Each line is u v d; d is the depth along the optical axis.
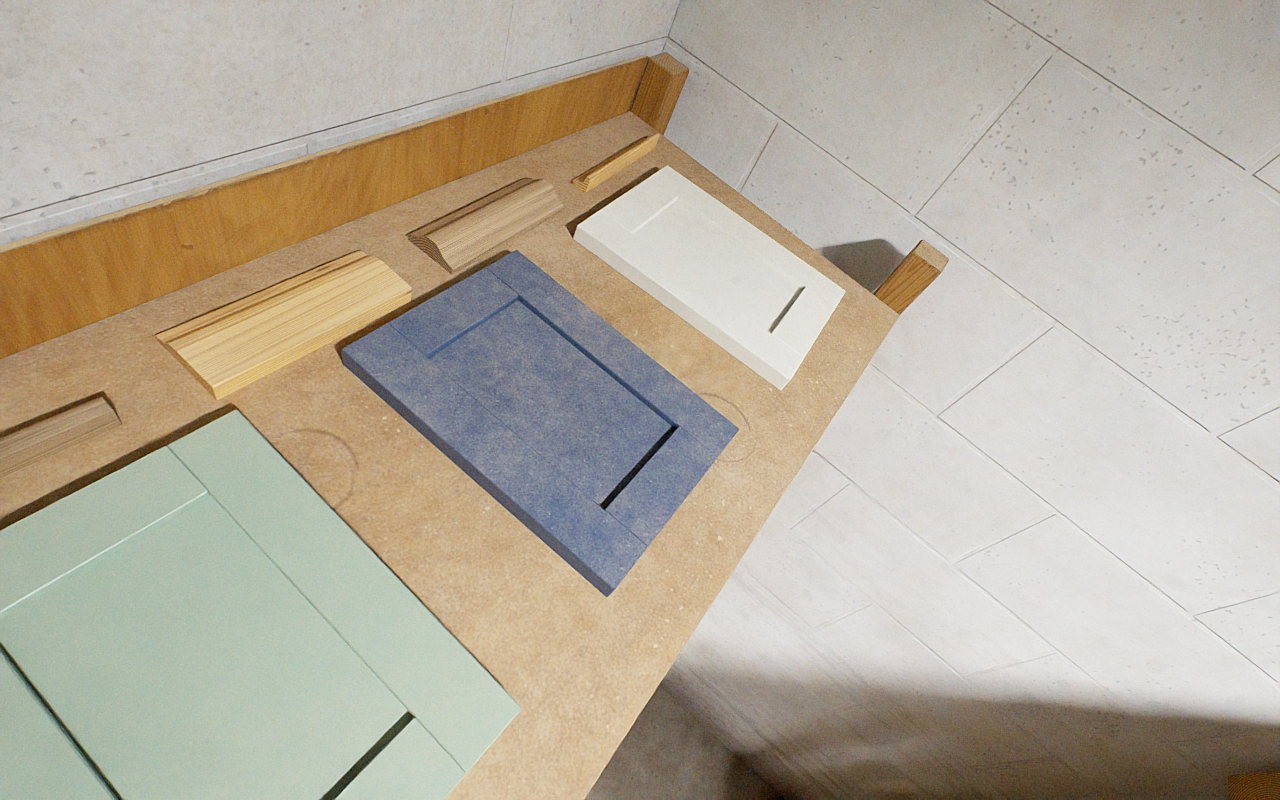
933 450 0.971
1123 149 0.640
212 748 0.317
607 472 0.495
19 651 0.313
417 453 0.462
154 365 0.432
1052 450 0.860
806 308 0.704
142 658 0.328
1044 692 1.114
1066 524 0.909
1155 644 0.933
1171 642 0.916
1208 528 0.797
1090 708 1.073
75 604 0.332
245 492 0.386
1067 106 0.646
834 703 1.536
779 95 0.809
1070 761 1.172
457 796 0.351
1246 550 0.785
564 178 0.721
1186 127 0.604
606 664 0.421
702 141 0.910
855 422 1.029
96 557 0.342
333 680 0.352
